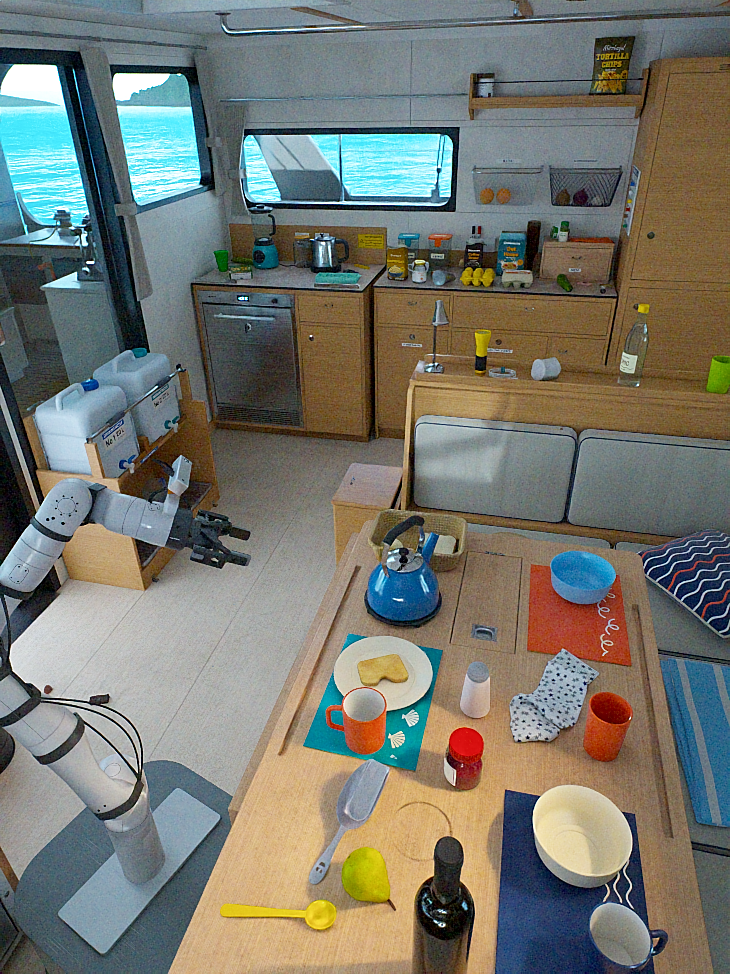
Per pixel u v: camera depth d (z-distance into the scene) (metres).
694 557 1.999
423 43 3.233
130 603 2.714
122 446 2.685
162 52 3.104
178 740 2.141
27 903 1.435
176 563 2.935
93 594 2.767
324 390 3.711
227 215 3.907
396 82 3.346
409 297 3.429
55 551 1.122
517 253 3.447
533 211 3.496
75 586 2.814
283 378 3.732
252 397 3.847
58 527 1.099
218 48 3.464
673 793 1.123
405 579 1.443
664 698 1.294
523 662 1.382
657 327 3.208
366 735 1.162
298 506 3.309
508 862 1.026
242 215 3.845
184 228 3.471
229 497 3.395
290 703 1.304
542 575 1.614
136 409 2.820
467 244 3.568
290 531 3.126
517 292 3.271
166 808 1.606
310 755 1.202
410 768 1.169
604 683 1.330
